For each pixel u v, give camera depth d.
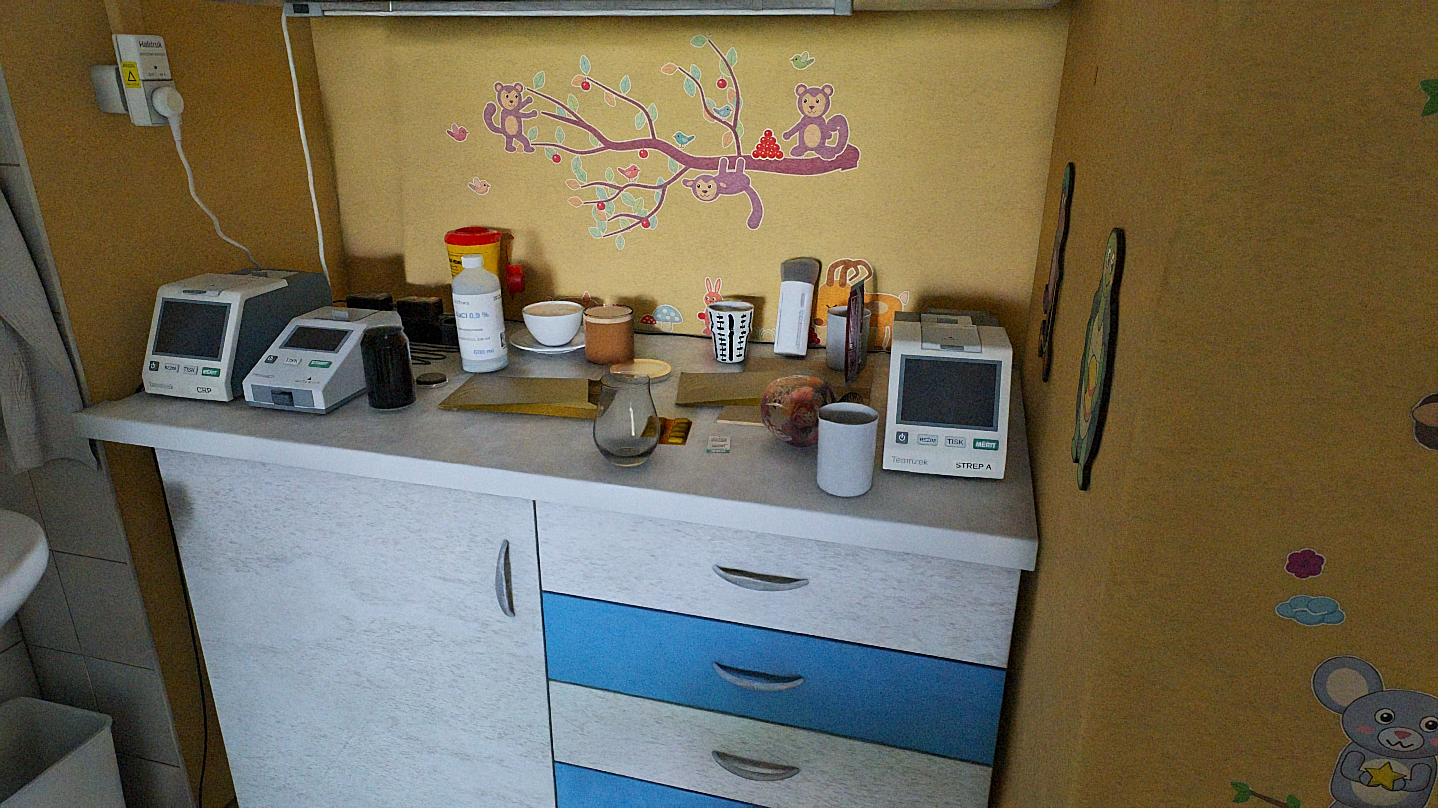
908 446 1.105
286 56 1.620
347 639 1.328
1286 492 0.553
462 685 1.297
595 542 1.146
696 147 1.554
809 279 1.519
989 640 1.043
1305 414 0.534
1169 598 0.596
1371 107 0.474
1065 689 0.726
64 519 1.415
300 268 1.705
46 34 1.210
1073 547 0.759
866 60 1.432
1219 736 0.620
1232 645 0.596
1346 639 0.574
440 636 1.275
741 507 1.048
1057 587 0.830
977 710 1.080
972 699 1.076
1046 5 1.250
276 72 1.601
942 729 1.102
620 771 1.272
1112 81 0.826
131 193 1.351
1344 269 0.503
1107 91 0.852
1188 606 0.594
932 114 1.434
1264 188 0.500
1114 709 0.635
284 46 1.613
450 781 1.374
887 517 1.014
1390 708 0.581
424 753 1.368
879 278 1.547
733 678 1.130
